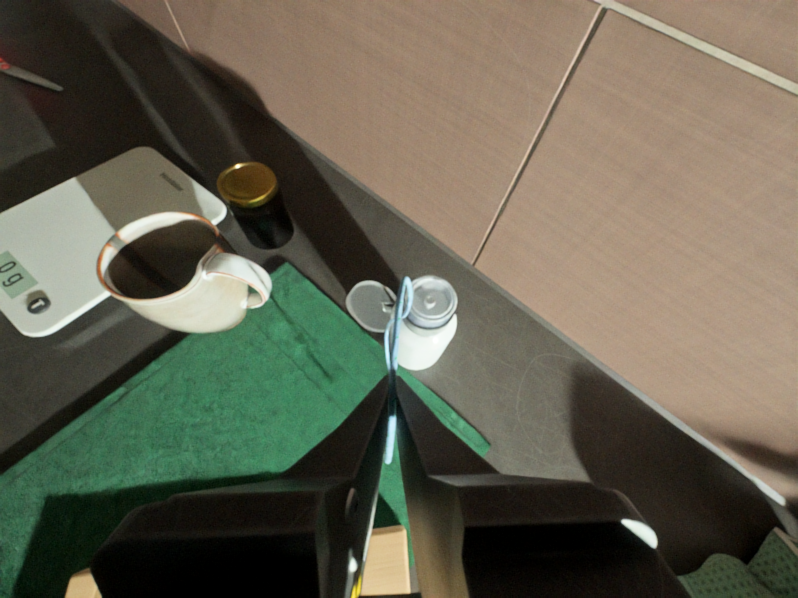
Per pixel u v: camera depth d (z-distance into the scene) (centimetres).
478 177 29.4
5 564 22.8
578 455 30.9
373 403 9.7
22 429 26.9
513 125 23.9
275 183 31.5
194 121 45.9
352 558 6.6
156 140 43.4
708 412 29.9
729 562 25.9
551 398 33.1
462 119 26.4
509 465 29.8
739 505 30.4
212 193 40.4
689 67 15.8
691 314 24.5
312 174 43.7
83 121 43.6
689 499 30.2
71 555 23.4
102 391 28.9
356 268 37.7
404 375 32.1
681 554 28.0
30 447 26.4
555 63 19.5
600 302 29.7
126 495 25.3
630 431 32.5
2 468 25.6
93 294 31.0
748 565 27.5
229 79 48.9
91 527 24.2
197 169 41.9
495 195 29.5
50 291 30.7
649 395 33.7
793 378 22.6
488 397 32.5
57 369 29.3
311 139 44.7
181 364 30.3
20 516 24.1
